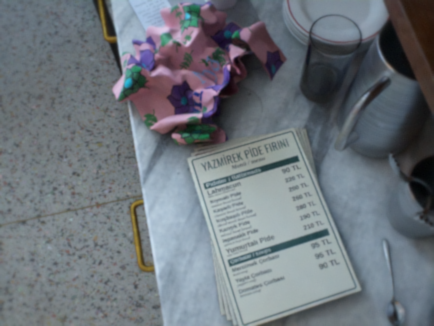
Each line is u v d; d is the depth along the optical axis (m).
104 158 1.681
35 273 1.530
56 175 1.658
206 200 0.675
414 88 0.555
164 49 0.740
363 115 0.642
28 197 1.628
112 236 1.573
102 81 1.802
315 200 0.673
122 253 1.551
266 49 0.747
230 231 0.658
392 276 0.636
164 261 0.659
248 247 0.649
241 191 0.680
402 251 0.661
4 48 1.864
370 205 0.686
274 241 0.652
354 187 0.697
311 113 0.744
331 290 0.626
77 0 1.951
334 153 0.718
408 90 0.560
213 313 0.632
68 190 1.636
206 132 0.698
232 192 0.679
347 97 0.675
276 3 0.827
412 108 0.590
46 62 1.837
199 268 0.655
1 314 1.483
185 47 0.727
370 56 0.585
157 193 0.697
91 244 1.564
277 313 0.616
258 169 0.692
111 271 1.530
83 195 1.629
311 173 0.689
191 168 0.694
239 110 0.748
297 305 0.619
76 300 1.496
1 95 1.783
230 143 0.717
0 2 1.951
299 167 0.693
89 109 1.756
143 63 0.742
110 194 1.629
